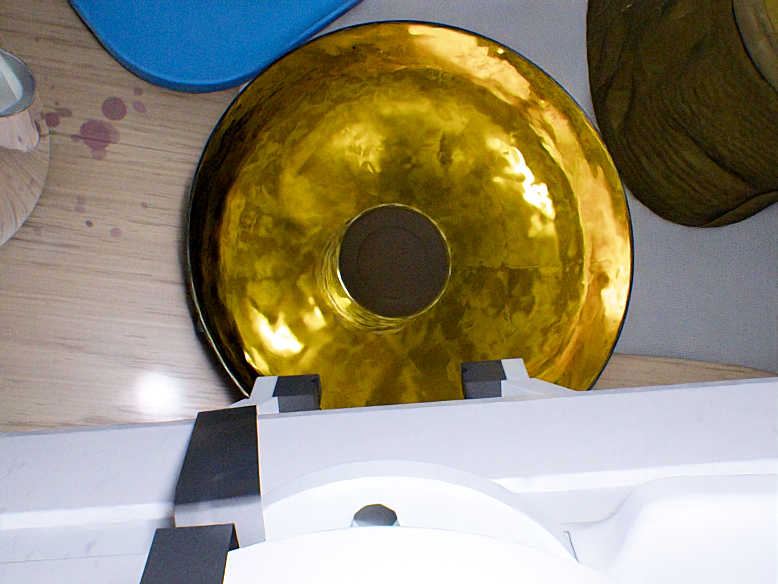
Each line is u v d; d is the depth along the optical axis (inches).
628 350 17.10
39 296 15.07
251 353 14.61
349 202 16.07
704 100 13.88
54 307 15.11
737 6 12.33
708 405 7.51
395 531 3.95
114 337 15.26
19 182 13.36
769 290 17.84
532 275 15.80
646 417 7.39
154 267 15.50
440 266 15.07
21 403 14.87
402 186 16.18
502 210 16.00
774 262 17.93
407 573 3.67
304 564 3.77
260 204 15.23
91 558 6.06
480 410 7.72
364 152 15.85
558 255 15.50
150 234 15.53
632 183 16.64
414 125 15.70
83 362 15.12
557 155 15.00
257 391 9.49
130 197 15.52
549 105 14.42
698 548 5.29
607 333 14.05
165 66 15.71
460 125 15.60
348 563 3.74
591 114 17.40
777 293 17.87
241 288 14.96
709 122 14.01
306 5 16.32
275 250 15.54
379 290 14.86
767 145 13.35
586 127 14.14
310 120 15.13
